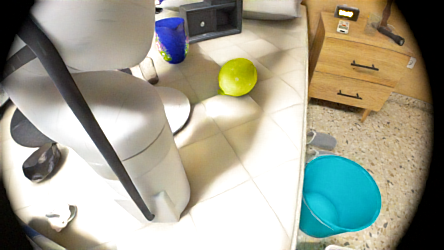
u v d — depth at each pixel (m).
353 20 0.946
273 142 0.373
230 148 0.368
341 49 0.858
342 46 0.847
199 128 0.407
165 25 0.571
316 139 1.015
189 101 0.470
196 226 0.274
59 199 0.305
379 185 0.860
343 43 0.835
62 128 0.125
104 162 0.149
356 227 0.574
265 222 0.273
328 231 0.594
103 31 0.078
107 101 0.146
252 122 0.412
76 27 0.072
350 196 0.717
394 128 1.103
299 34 0.730
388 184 0.858
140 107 0.152
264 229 0.267
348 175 0.706
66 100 0.089
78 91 0.091
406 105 1.246
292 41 0.683
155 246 0.256
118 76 0.170
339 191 0.768
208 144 0.377
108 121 0.138
